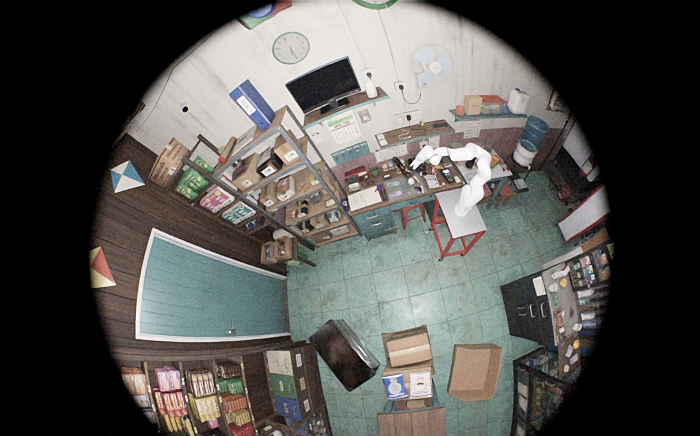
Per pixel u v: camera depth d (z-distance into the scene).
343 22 0.433
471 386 1.350
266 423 1.229
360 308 2.142
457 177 1.431
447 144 1.479
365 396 1.737
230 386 1.015
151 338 0.646
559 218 1.392
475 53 0.512
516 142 1.283
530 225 1.603
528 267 1.498
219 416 0.764
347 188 1.830
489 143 1.390
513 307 1.280
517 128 1.090
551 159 1.401
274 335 2.037
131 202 0.633
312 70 0.676
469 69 0.666
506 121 1.053
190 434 0.426
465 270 1.830
